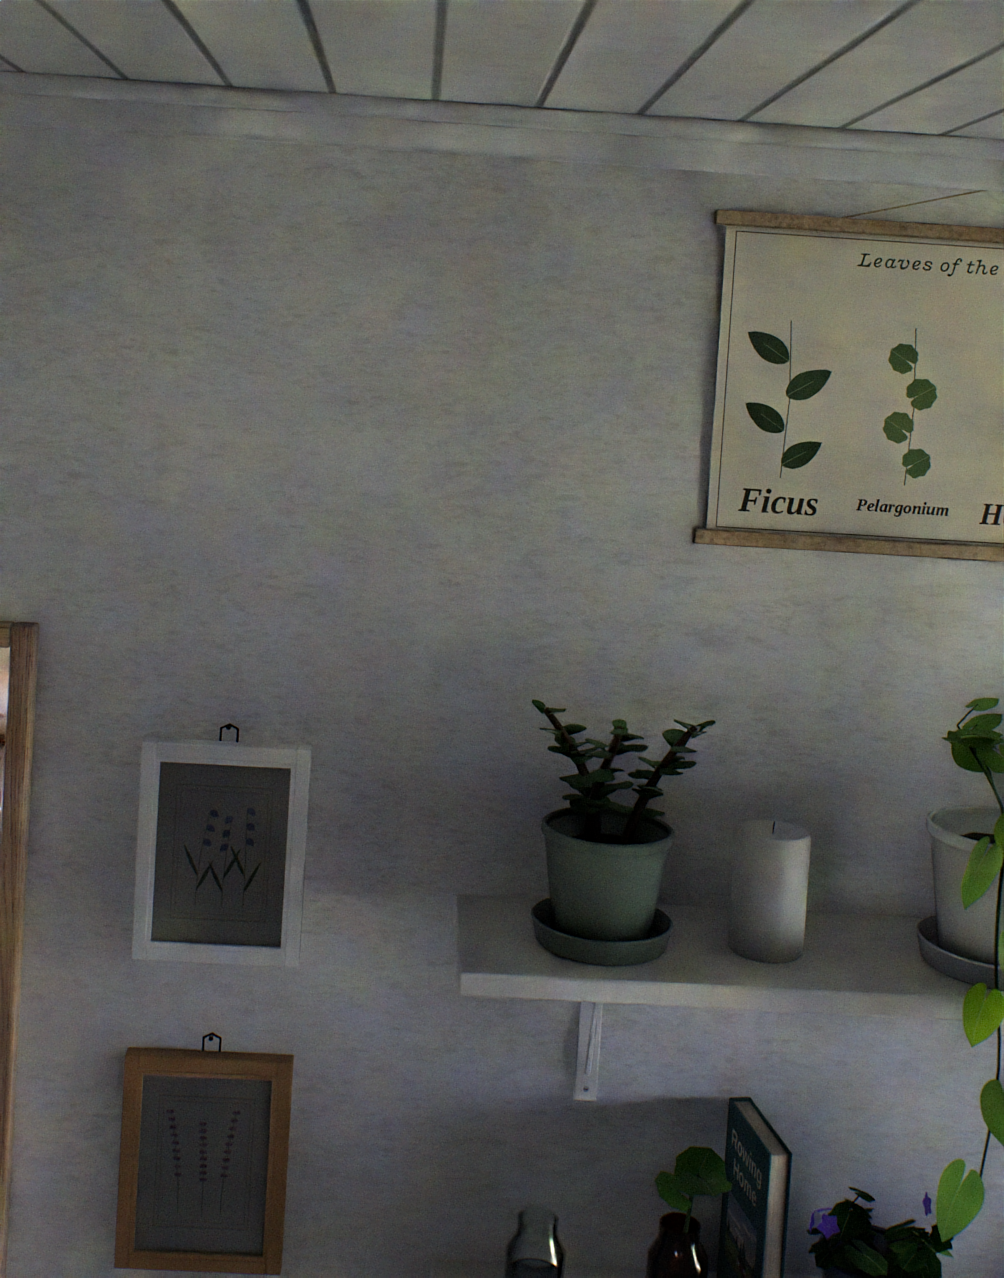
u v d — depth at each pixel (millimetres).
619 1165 1584
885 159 1534
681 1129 1584
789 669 1568
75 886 1554
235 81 1462
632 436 1553
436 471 1548
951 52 1128
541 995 1370
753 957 1437
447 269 1540
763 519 1557
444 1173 1578
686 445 1555
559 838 1419
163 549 1543
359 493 1547
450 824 1564
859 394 1555
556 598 1558
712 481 1554
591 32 1138
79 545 1540
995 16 1008
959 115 1397
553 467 1552
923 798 1578
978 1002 1359
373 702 1556
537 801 1566
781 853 1429
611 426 1552
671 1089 1582
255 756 1533
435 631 1555
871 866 1579
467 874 1566
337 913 1564
